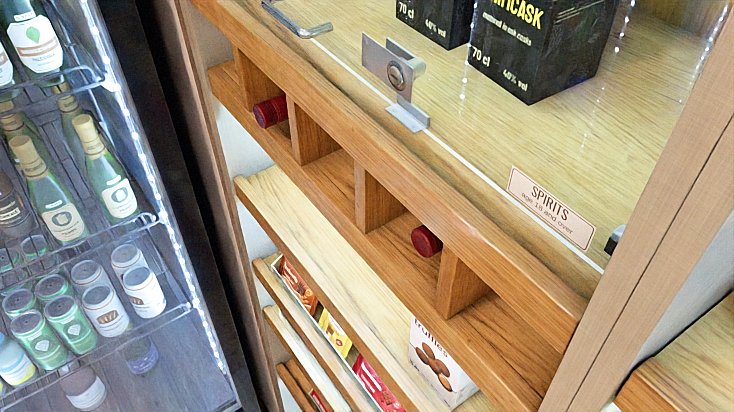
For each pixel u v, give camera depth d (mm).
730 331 379
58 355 1183
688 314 354
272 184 982
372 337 763
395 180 492
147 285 1216
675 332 368
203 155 1037
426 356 693
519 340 518
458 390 672
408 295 574
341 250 881
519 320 532
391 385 741
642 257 297
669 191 267
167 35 881
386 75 507
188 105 966
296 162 683
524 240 432
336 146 692
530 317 412
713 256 284
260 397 1904
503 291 427
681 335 376
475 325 529
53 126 1292
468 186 472
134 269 1236
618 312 329
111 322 1215
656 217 279
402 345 768
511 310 540
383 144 491
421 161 476
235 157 954
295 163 683
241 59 695
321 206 672
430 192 453
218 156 972
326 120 557
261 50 618
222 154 943
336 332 992
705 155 245
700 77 232
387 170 497
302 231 908
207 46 804
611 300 330
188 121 1019
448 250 472
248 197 944
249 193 950
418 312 571
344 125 529
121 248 1276
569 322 377
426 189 456
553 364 502
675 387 339
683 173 257
